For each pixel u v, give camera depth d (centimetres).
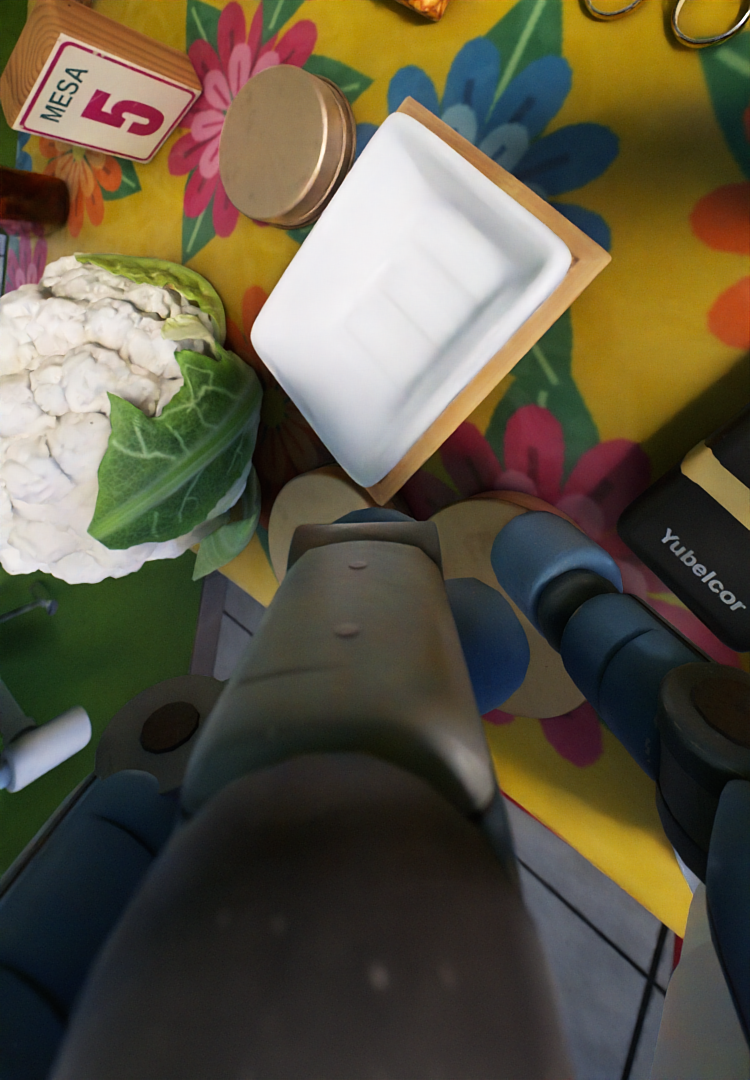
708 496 16.0
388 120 19.2
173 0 34.4
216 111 32.1
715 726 7.9
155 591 127.7
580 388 20.2
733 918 6.3
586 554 12.2
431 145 18.2
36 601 99.2
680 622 18.4
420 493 24.3
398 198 21.0
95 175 40.2
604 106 19.5
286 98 25.8
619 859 19.7
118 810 7.1
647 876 19.1
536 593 12.1
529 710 19.2
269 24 29.4
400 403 22.1
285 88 25.8
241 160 27.6
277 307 22.6
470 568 20.5
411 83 24.2
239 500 31.3
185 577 134.4
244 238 30.8
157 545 25.1
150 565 124.6
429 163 18.9
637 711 8.9
